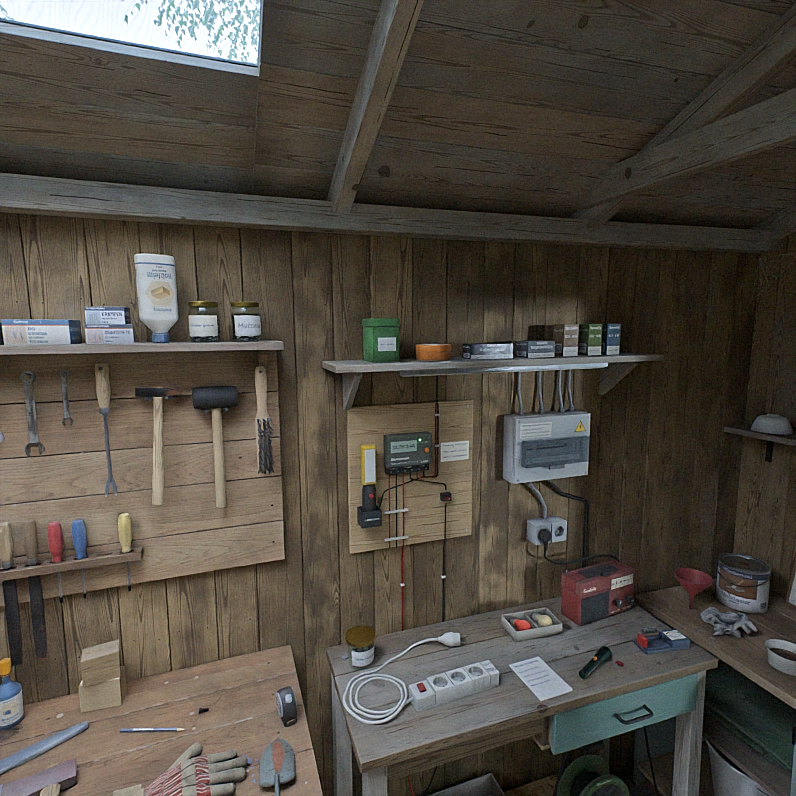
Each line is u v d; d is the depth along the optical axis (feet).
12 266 3.908
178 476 4.432
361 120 3.466
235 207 4.150
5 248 3.880
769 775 5.254
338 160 4.131
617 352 5.433
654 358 5.318
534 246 5.376
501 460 5.600
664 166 4.230
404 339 5.031
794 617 5.966
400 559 5.347
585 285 5.655
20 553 4.120
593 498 6.102
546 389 5.671
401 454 5.009
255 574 4.850
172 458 4.395
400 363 4.406
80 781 3.605
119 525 4.225
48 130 3.554
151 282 3.843
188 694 4.393
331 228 4.432
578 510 6.051
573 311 5.649
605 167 4.774
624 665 4.866
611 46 3.497
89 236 4.043
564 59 3.540
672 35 3.489
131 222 4.123
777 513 6.455
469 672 4.624
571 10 3.200
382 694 4.491
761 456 6.595
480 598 5.751
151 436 4.317
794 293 6.132
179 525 4.490
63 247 3.997
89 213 3.855
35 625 4.143
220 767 3.572
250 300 4.501
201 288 4.357
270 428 4.325
